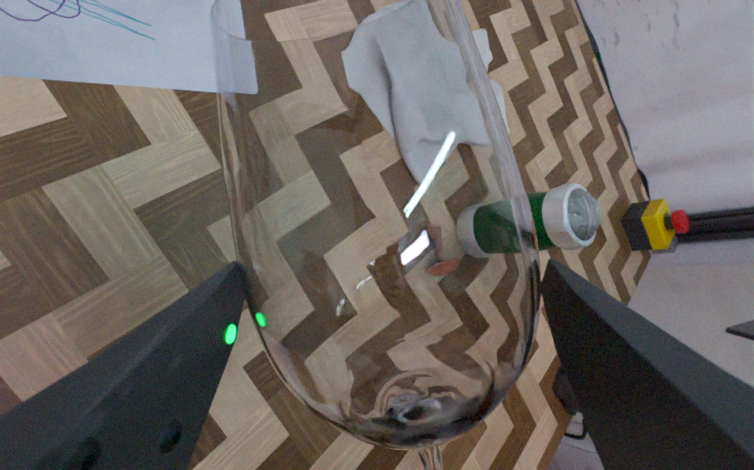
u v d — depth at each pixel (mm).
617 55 688
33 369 211
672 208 740
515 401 444
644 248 661
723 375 56
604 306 72
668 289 1017
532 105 547
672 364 58
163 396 70
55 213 225
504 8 536
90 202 235
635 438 63
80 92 239
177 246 260
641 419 62
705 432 50
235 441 266
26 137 221
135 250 246
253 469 270
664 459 58
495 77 503
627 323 67
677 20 611
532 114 544
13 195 215
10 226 213
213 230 275
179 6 280
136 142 253
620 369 65
